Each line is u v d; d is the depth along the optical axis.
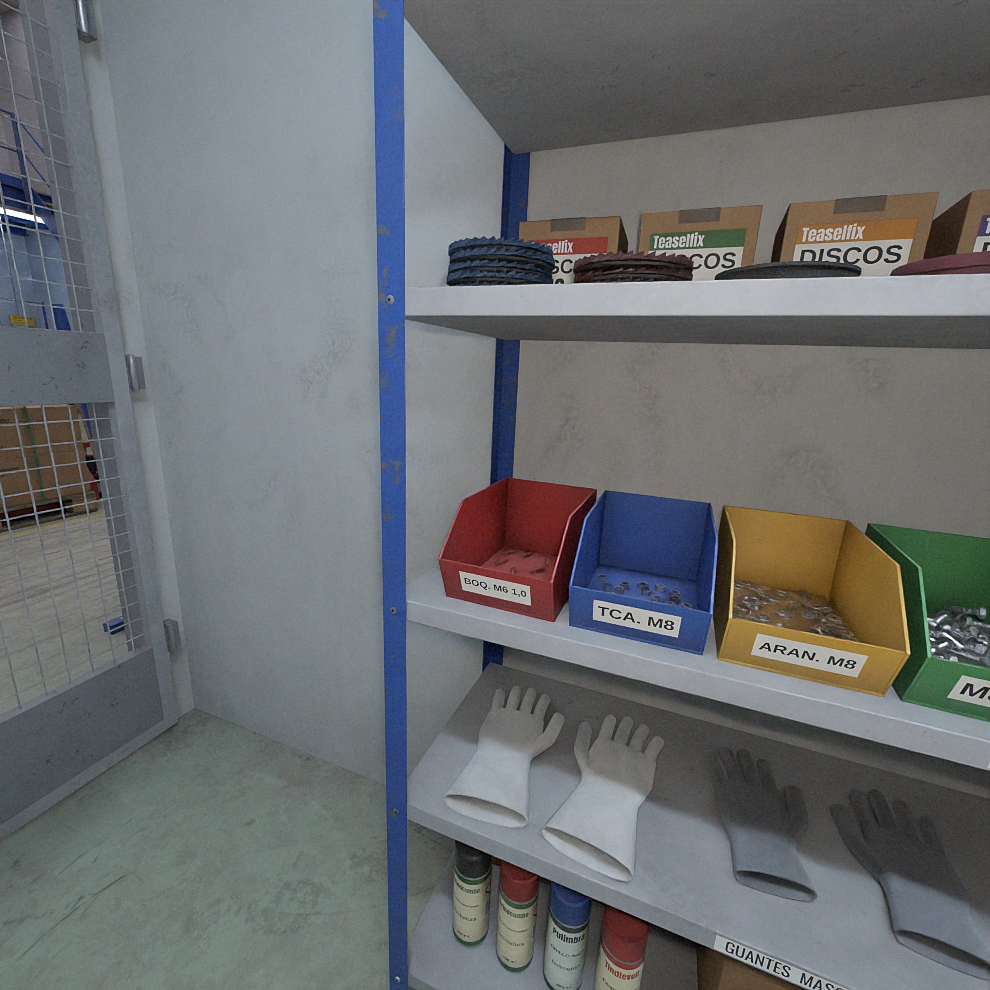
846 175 0.676
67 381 1.093
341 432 1.100
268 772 1.328
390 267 0.528
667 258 0.469
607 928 0.707
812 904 0.600
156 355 1.269
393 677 0.660
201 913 0.985
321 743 1.365
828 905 0.600
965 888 0.627
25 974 0.877
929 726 0.438
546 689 0.985
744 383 0.779
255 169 1.032
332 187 0.974
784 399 0.763
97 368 1.144
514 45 0.545
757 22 0.494
